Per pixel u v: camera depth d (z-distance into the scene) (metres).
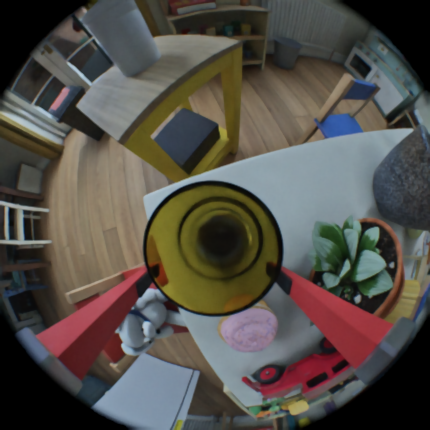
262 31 0.451
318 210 0.147
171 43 0.194
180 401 0.259
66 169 0.911
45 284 0.845
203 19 0.439
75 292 0.210
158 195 0.169
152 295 0.323
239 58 0.218
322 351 0.095
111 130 0.169
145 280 0.072
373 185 0.136
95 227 0.788
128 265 0.732
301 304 0.054
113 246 0.756
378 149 0.140
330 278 0.085
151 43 0.141
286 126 0.725
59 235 0.843
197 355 0.618
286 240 0.148
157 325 0.295
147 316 0.288
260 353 0.130
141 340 0.225
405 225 0.076
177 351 0.633
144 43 0.129
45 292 0.840
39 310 0.875
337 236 0.091
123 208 0.774
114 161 0.824
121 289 0.053
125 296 0.051
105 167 0.829
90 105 0.193
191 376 0.521
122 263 0.738
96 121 0.179
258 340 0.089
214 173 0.165
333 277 0.082
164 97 0.178
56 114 0.411
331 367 0.059
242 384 0.119
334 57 0.686
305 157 0.155
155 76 0.175
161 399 0.239
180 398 0.286
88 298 0.243
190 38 0.191
